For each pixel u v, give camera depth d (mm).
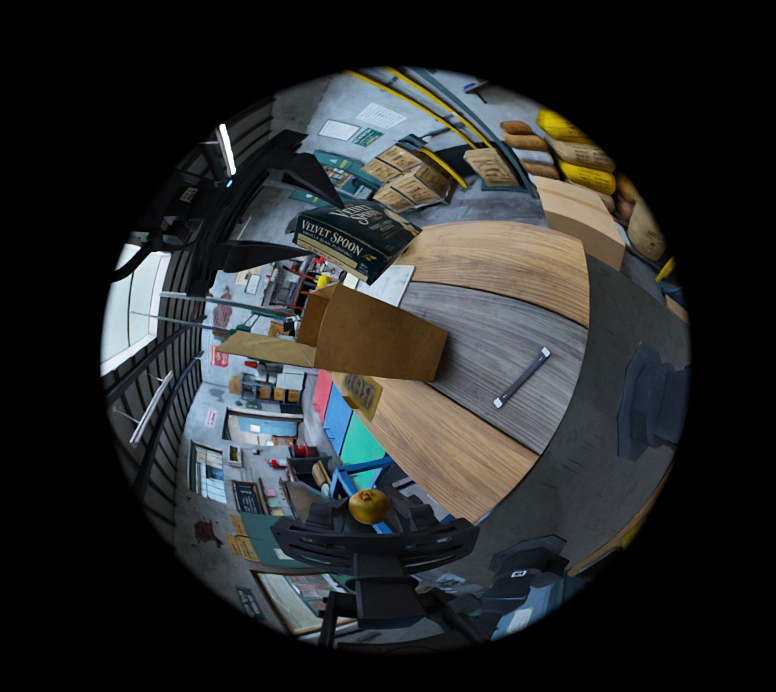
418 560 53
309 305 278
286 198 1871
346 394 540
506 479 178
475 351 263
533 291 190
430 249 362
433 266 349
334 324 184
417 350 268
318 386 1226
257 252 71
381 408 408
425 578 604
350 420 845
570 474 109
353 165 1217
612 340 83
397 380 383
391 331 229
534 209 583
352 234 93
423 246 381
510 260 217
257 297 2752
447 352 302
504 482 178
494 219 929
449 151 637
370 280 121
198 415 1363
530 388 188
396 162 947
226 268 54
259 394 3434
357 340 206
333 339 187
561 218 208
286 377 3373
